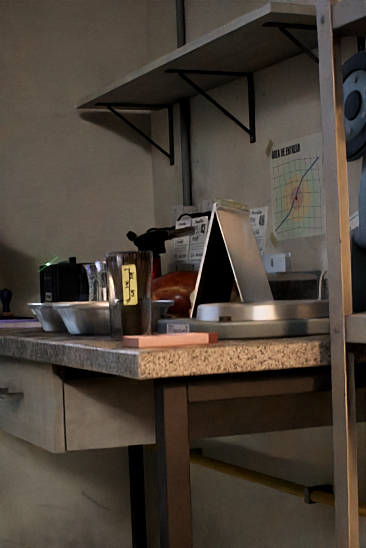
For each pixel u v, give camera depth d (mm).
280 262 1976
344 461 1261
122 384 1672
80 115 2939
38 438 1704
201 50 2200
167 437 1256
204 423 1723
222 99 2610
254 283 1851
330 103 1267
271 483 2329
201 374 1254
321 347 1314
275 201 2387
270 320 1411
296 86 2291
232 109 2564
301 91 2273
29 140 2883
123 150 2984
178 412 1262
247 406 1753
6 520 2834
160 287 2051
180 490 1261
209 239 1763
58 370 1632
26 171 2878
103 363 1329
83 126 2941
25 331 1909
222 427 1735
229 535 2643
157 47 2960
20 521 2848
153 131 3001
